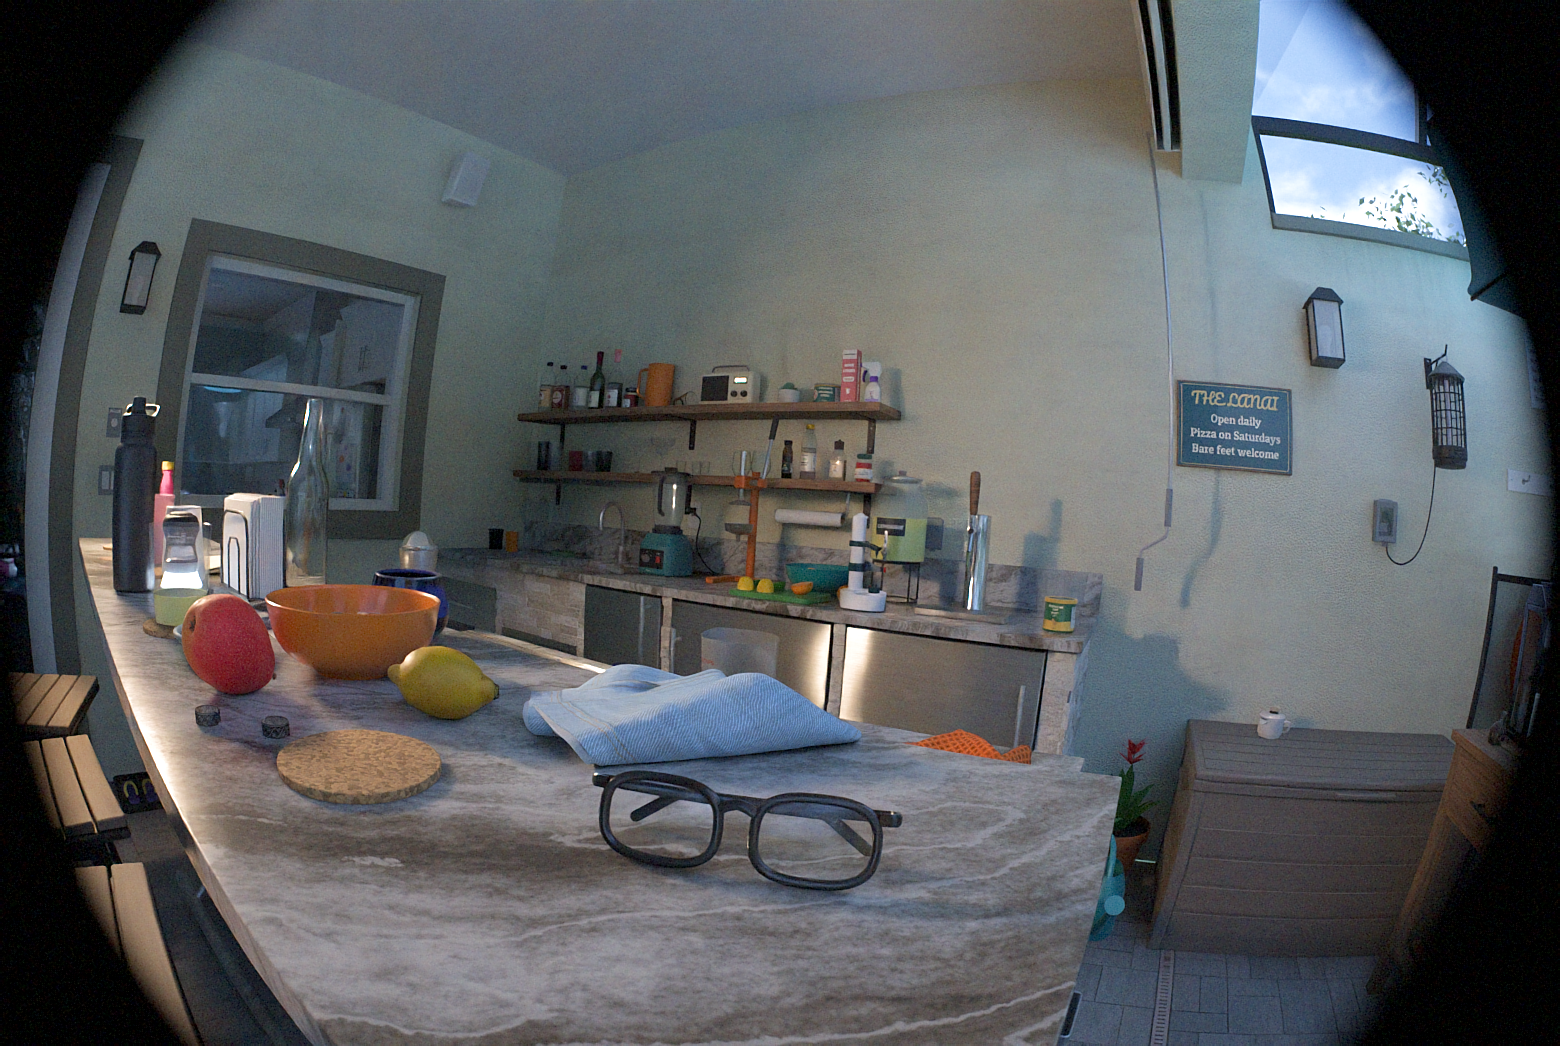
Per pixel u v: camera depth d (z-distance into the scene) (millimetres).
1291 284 1916
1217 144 1771
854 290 2803
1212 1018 1206
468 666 430
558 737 429
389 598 581
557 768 376
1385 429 1750
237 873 189
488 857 261
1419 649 1666
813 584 2567
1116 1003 1378
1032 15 1910
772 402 2996
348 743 340
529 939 207
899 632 2100
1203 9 1126
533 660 627
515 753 390
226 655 358
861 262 2785
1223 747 1753
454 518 3336
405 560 1331
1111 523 2316
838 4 2039
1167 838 1952
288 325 5953
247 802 247
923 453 2670
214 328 5767
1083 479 2367
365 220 2622
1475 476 1525
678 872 274
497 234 3334
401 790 298
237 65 1756
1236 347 2054
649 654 2527
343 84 2276
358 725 386
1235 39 1192
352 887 210
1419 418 1664
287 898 187
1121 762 2275
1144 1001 1359
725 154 3123
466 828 284
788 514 2805
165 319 1839
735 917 241
